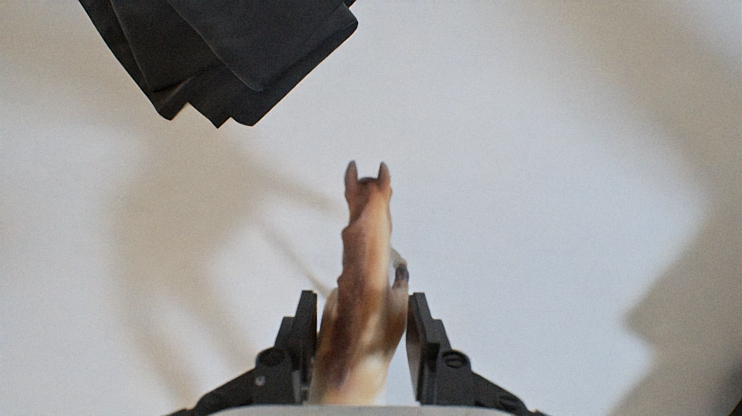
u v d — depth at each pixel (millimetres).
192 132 309
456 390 123
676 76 307
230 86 306
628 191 294
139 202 302
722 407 271
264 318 287
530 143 302
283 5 297
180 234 298
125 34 304
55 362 286
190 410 122
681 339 278
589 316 282
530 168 299
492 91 308
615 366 277
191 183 303
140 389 282
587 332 280
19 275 296
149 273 294
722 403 271
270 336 285
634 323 280
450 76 311
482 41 315
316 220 297
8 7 329
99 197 303
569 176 297
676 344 278
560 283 286
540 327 282
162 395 281
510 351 280
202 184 303
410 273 289
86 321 290
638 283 284
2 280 296
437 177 299
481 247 291
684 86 305
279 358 135
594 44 312
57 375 285
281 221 297
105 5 320
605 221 291
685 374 275
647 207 292
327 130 307
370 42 317
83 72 319
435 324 167
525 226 292
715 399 272
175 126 310
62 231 300
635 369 276
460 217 294
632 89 306
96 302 292
